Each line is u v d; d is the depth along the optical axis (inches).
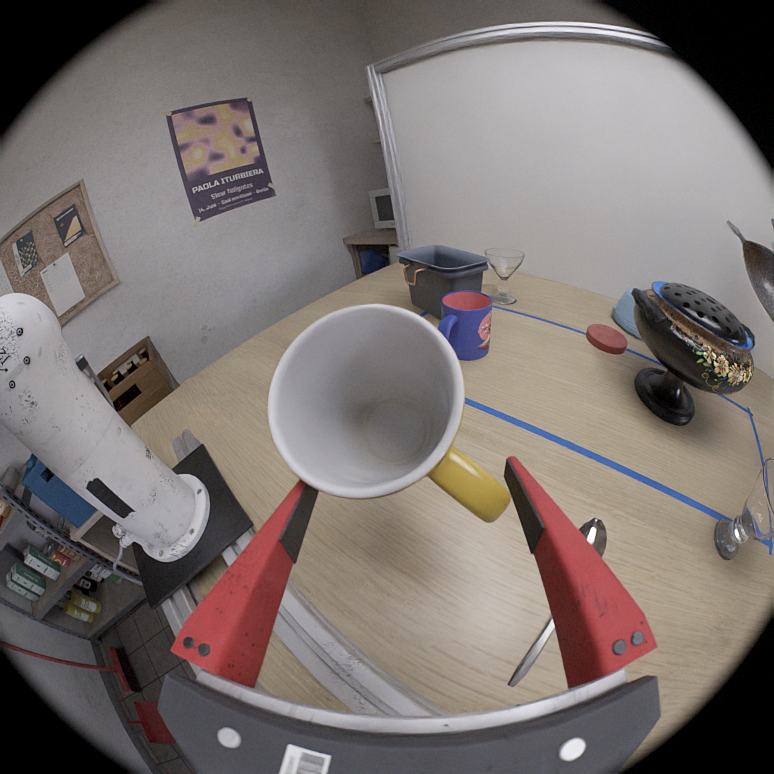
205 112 22.45
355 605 8.31
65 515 17.93
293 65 25.11
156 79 11.86
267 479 13.56
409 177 30.91
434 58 14.82
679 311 7.36
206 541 9.16
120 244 25.09
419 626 7.34
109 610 24.61
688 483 7.42
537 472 11.11
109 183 18.55
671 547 5.87
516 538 9.13
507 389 15.53
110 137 13.80
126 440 7.17
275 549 3.37
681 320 7.49
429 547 9.72
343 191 50.52
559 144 15.97
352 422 7.99
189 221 32.12
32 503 19.46
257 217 40.61
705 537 5.03
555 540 2.68
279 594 3.13
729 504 5.07
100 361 29.08
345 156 46.06
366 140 47.00
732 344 4.90
